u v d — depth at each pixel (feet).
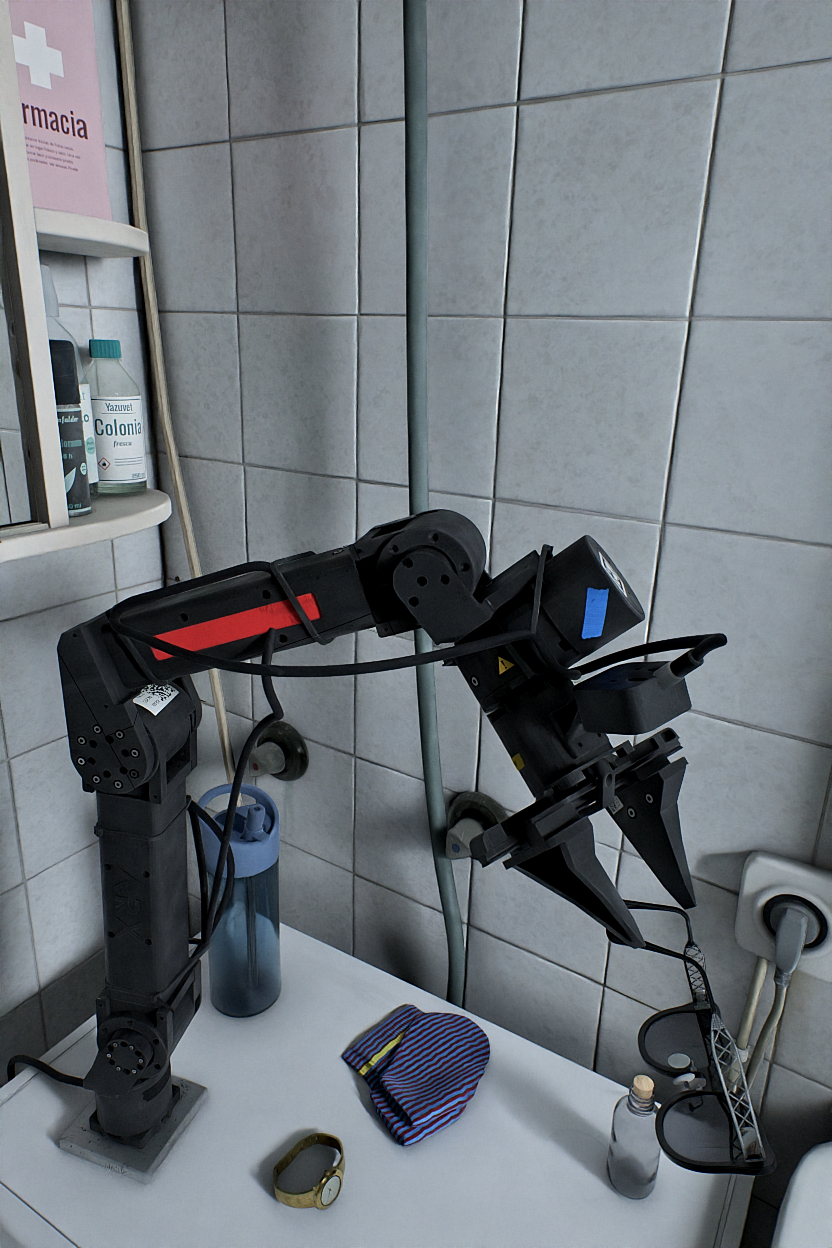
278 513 2.869
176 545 3.205
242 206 2.619
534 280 2.166
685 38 1.845
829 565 1.954
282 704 3.105
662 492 2.124
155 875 1.974
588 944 2.613
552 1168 2.265
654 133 1.927
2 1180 2.195
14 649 2.805
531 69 2.039
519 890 2.710
